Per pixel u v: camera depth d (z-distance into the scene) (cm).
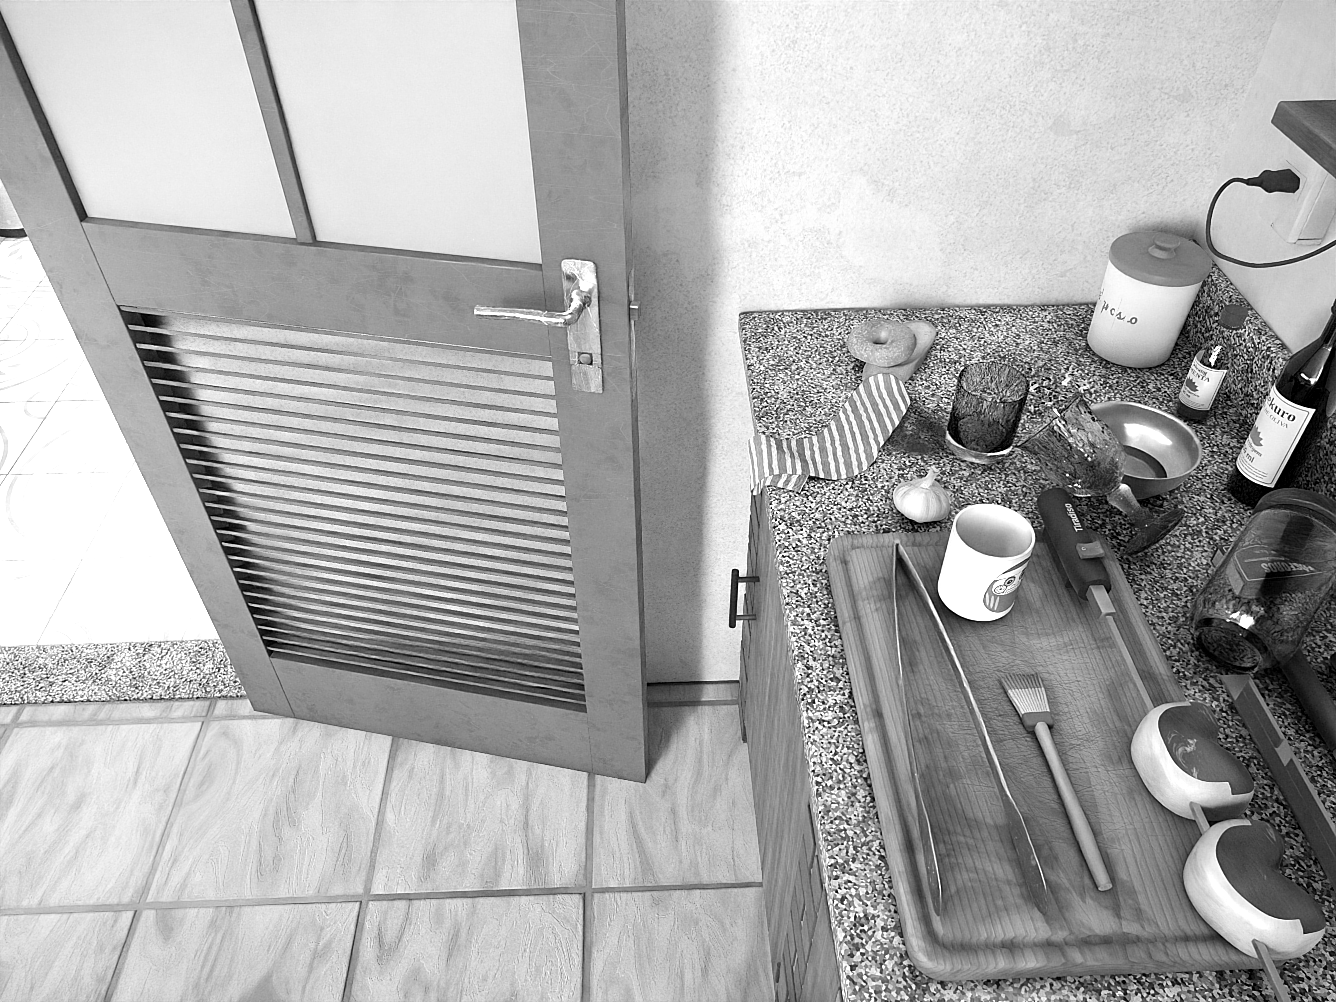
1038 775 87.3
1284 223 114.9
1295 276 119.6
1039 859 81.7
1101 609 96.5
